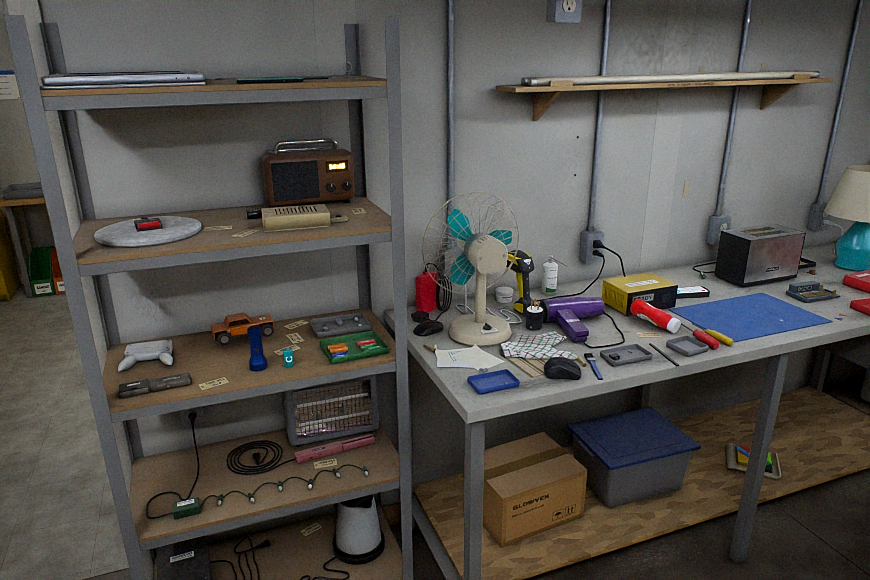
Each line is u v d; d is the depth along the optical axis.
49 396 3.421
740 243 2.303
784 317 2.069
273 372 1.711
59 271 5.048
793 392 3.038
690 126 2.371
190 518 1.760
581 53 2.114
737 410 2.892
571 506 2.199
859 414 2.850
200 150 1.793
